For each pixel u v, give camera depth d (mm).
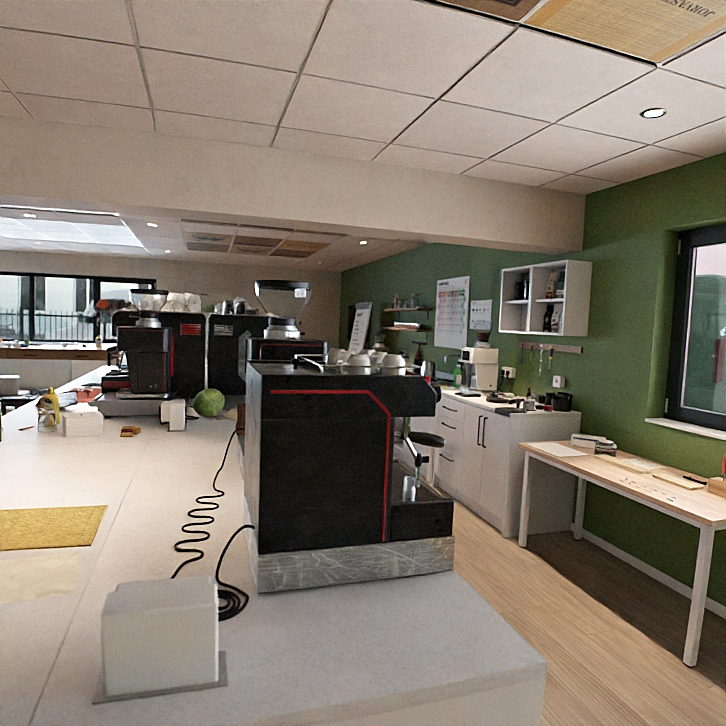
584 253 3709
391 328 6972
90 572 1122
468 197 3410
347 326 9834
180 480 1803
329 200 3127
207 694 771
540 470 3651
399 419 5837
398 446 5652
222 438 2464
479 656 895
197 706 744
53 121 2635
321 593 1092
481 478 3907
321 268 9823
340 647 907
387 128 2616
